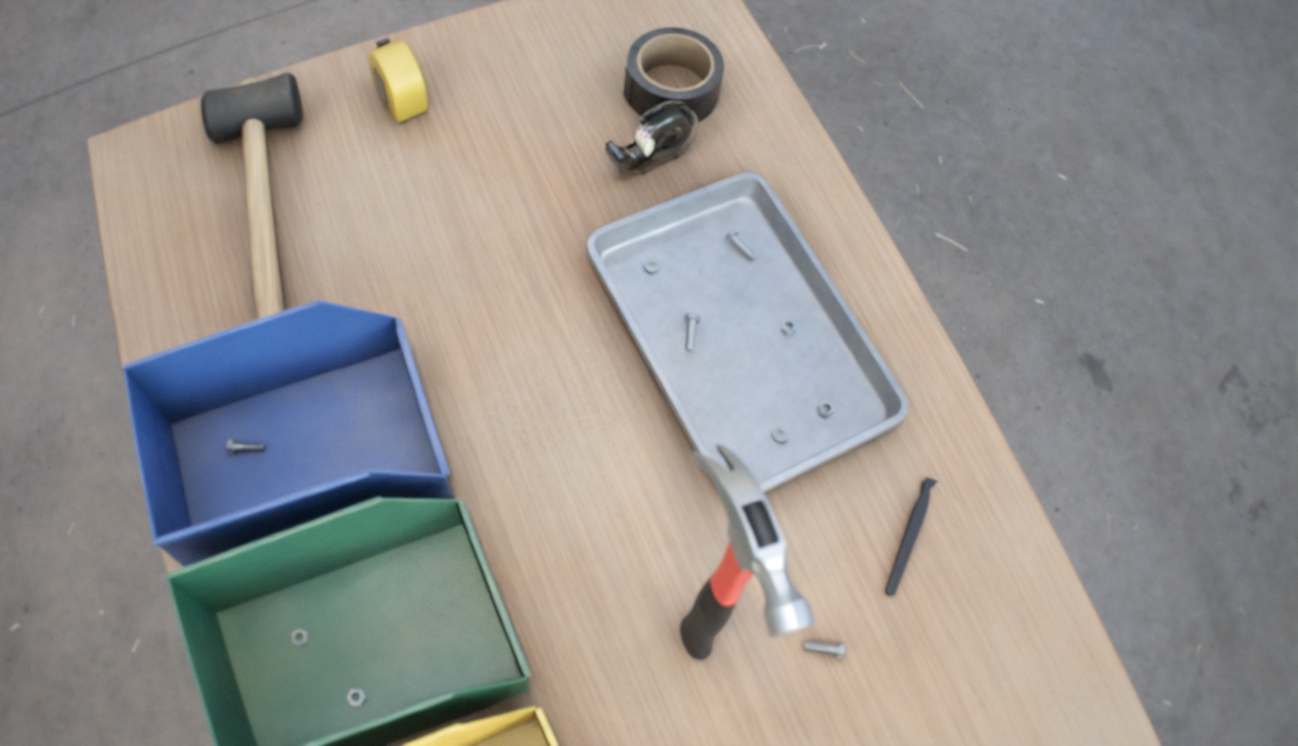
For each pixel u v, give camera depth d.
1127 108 2.324
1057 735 0.863
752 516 0.589
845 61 2.294
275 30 2.223
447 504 0.848
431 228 1.035
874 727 0.859
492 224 1.042
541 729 0.781
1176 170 2.256
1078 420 1.954
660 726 0.848
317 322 0.874
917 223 2.118
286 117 1.038
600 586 0.896
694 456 0.654
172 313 0.973
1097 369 2.006
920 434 0.979
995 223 2.136
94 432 1.787
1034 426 1.941
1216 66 2.432
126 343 0.956
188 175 1.043
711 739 0.846
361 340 0.930
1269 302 2.121
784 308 1.025
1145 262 2.131
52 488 1.733
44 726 1.550
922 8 2.395
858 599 0.907
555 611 0.883
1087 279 2.097
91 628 1.634
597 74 1.135
